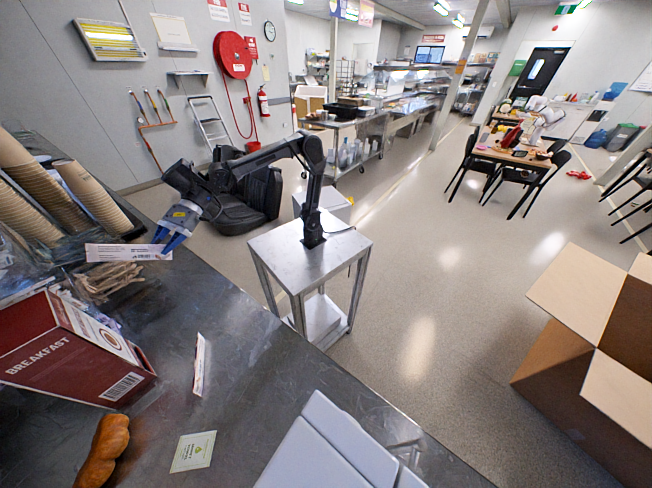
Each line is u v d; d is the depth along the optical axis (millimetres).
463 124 7113
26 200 754
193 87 3009
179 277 751
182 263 802
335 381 523
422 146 5049
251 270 1938
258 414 470
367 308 1677
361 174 3675
